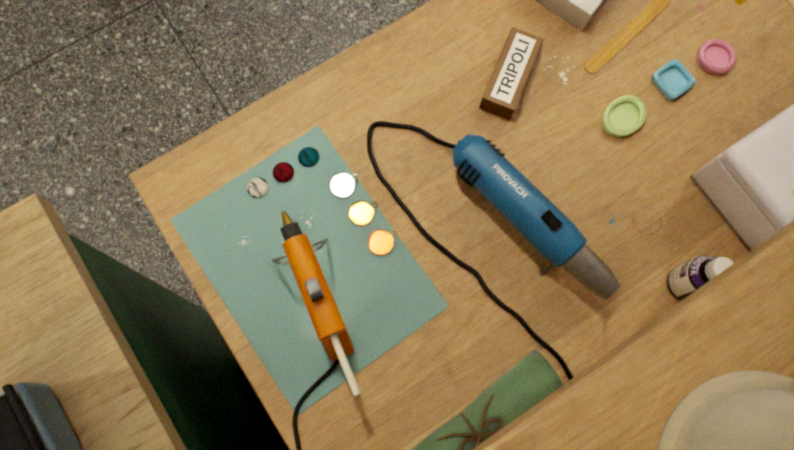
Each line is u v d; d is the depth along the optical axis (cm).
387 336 77.7
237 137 83.5
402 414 75.8
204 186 81.8
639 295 79.8
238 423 109.5
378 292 79.0
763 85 87.1
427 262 80.2
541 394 71.8
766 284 33.0
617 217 82.2
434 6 88.8
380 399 76.1
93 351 73.7
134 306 90.6
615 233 81.7
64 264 76.0
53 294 75.1
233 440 99.0
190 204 81.2
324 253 80.0
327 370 76.1
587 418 31.2
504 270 80.2
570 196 82.7
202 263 79.3
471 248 80.7
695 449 29.2
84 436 71.5
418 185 82.5
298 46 183.8
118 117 177.3
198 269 79.3
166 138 176.2
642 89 86.5
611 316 79.1
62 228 80.2
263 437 123.0
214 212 80.9
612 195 82.9
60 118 176.8
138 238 169.3
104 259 90.3
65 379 72.9
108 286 84.3
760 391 29.9
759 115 86.1
